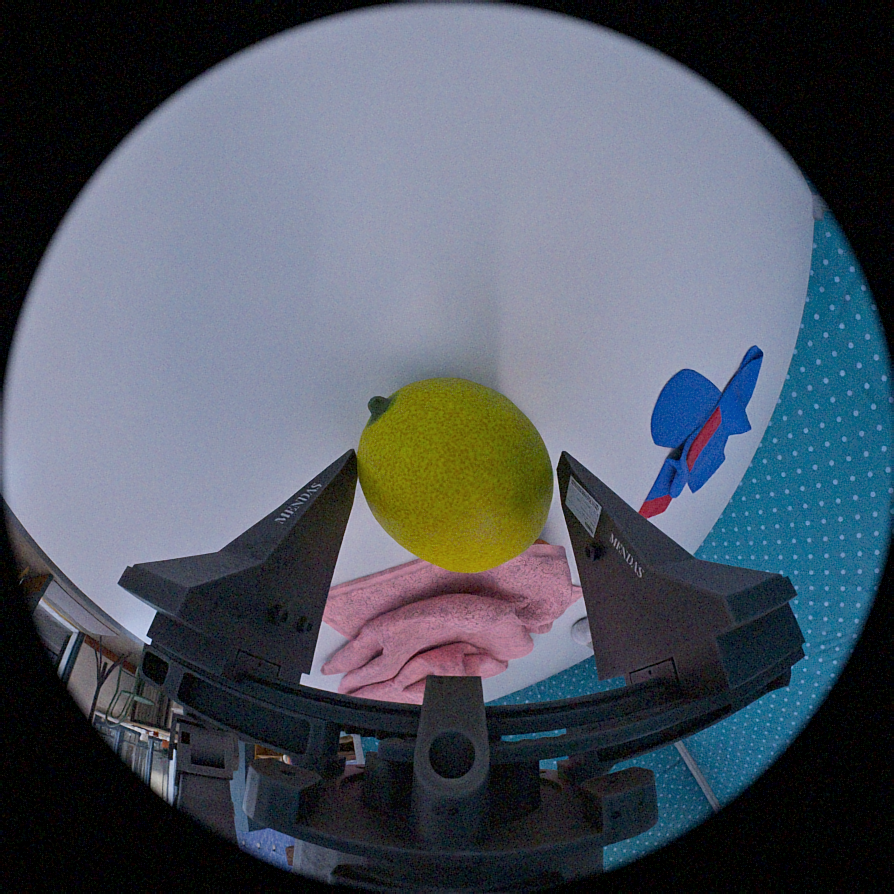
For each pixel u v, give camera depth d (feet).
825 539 0.710
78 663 2.670
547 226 0.339
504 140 0.253
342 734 3.858
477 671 0.932
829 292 0.507
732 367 0.663
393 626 0.628
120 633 3.951
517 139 0.254
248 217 0.230
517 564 0.602
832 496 0.686
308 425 0.403
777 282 0.536
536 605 0.622
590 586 0.260
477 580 0.709
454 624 0.600
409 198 0.279
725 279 0.471
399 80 0.173
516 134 0.249
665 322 0.491
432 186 0.276
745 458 1.162
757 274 0.491
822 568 0.701
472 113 0.222
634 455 0.690
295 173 0.219
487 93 0.204
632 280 0.420
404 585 0.659
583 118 0.237
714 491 1.162
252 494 0.430
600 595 0.240
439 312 0.375
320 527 0.264
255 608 0.168
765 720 0.740
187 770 0.292
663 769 1.315
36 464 0.207
